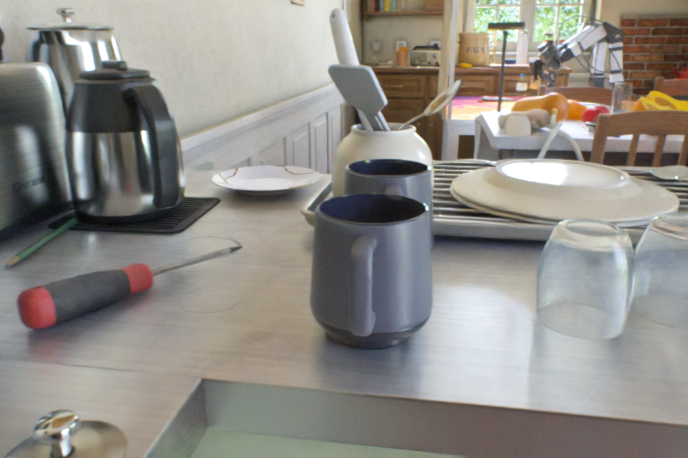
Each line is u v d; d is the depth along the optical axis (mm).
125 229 638
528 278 509
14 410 328
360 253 331
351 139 631
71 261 552
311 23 2787
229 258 559
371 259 331
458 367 370
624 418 320
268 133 2100
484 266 537
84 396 341
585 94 2546
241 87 1856
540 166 710
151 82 650
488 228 579
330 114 3270
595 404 332
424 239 374
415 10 4248
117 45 835
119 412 326
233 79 1781
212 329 420
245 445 383
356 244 338
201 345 398
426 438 345
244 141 1845
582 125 2152
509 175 654
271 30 2148
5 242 606
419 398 338
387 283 363
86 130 619
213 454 390
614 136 1873
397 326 372
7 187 600
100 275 443
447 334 412
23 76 621
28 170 630
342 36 671
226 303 462
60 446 271
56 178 677
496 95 4040
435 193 754
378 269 360
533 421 329
